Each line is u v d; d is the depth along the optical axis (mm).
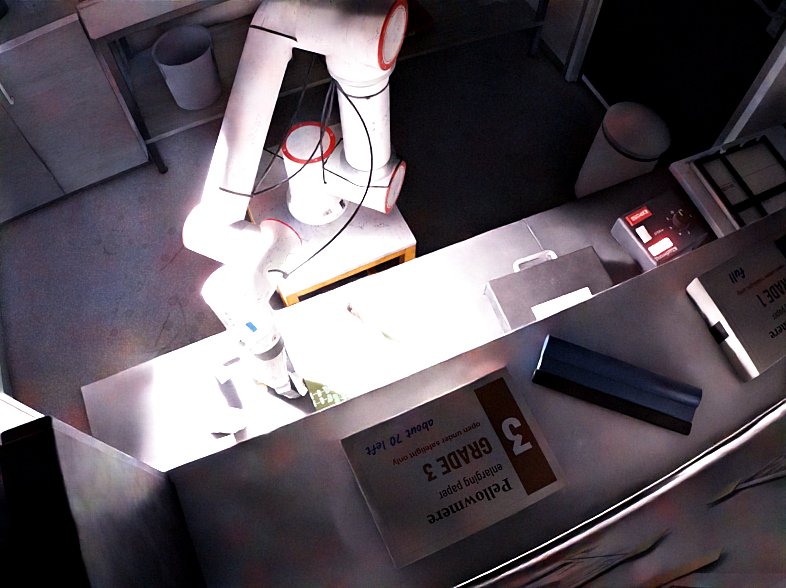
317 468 634
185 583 513
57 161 2085
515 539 601
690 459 637
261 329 934
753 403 665
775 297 686
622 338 704
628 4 2122
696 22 1827
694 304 723
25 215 2316
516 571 488
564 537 583
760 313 676
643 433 652
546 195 2369
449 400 629
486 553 595
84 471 403
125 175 2405
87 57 1772
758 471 300
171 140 2487
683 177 1356
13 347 2050
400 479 591
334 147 1229
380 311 1216
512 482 590
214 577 579
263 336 946
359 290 1241
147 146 2238
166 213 2318
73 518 352
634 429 654
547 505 617
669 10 1926
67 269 2202
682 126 2131
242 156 927
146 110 2279
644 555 270
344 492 623
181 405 1126
